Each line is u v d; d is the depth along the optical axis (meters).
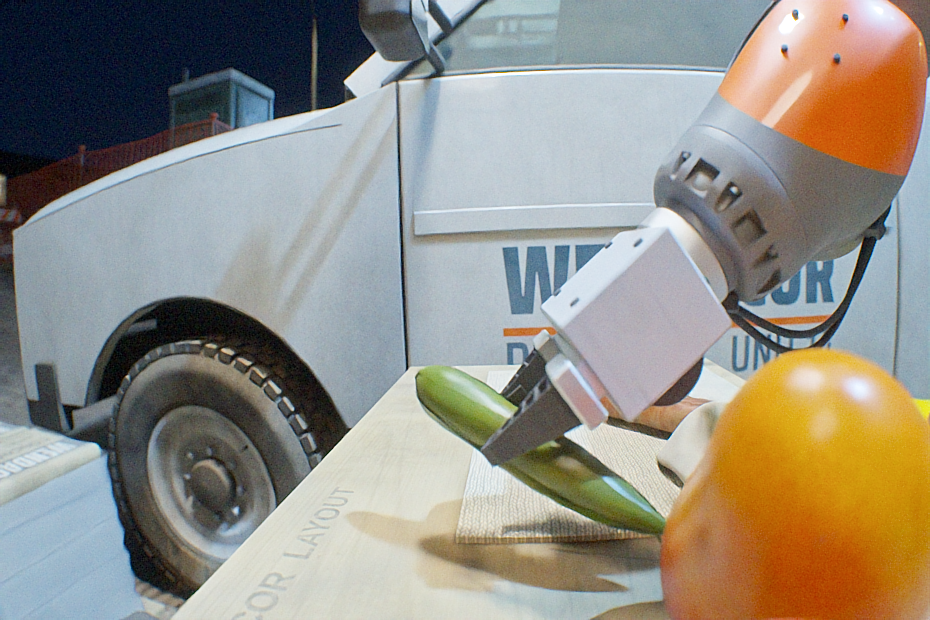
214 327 1.841
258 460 1.216
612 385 0.231
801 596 0.104
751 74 0.231
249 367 1.204
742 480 0.124
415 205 1.094
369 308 1.130
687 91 1.001
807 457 0.110
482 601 0.240
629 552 0.273
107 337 1.236
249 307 1.168
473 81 1.057
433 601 0.242
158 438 1.263
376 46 0.844
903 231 0.950
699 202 0.233
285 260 1.147
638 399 0.231
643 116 1.019
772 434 0.120
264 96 6.793
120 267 1.212
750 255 0.223
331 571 0.269
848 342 0.992
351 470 0.420
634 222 1.034
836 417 0.109
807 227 0.216
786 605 0.107
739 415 0.135
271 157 1.132
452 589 0.252
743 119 0.225
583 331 0.230
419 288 1.108
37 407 1.309
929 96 0.910
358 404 1.152
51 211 1.238
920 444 0.099
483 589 0.251
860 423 0.105
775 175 0.212
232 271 1.166
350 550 0.292
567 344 0.275
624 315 0.228
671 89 1.005
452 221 1.081
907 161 0.206
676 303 0.226
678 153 0.251
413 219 1.097
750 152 0.218
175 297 1.191
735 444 0.131
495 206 1.074
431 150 1.081
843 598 0.096
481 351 1.102
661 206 0.264
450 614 0.231
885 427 0.102
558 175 1.052
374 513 0.342
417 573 0.268
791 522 0.108
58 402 1.275
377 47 0.849
